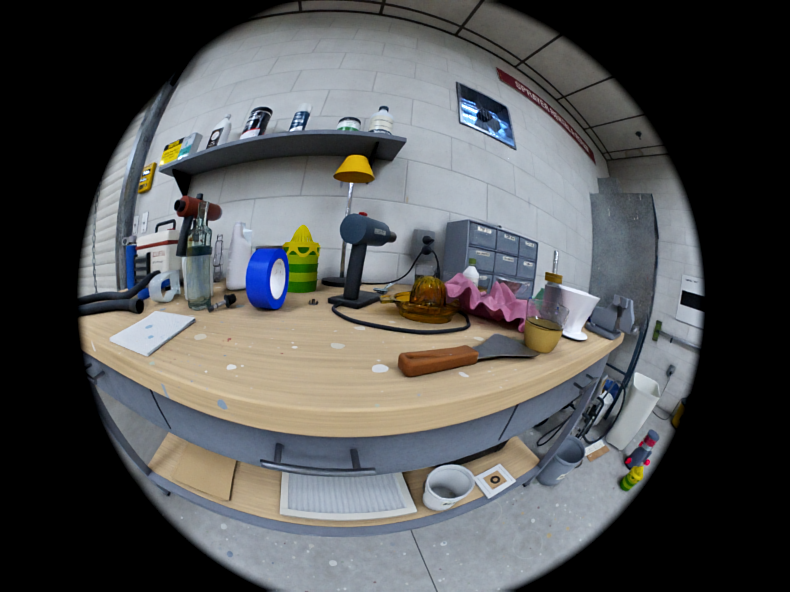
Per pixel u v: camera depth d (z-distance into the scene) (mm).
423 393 194
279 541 279
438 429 238
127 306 164
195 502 192
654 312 835
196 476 299
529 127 844
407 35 500
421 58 595
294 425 153
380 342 307
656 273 785
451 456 267
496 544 298
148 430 366
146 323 166
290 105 571
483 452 734
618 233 882
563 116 879
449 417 188
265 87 482
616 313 339
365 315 425
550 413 354
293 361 221
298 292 555
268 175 656
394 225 828
